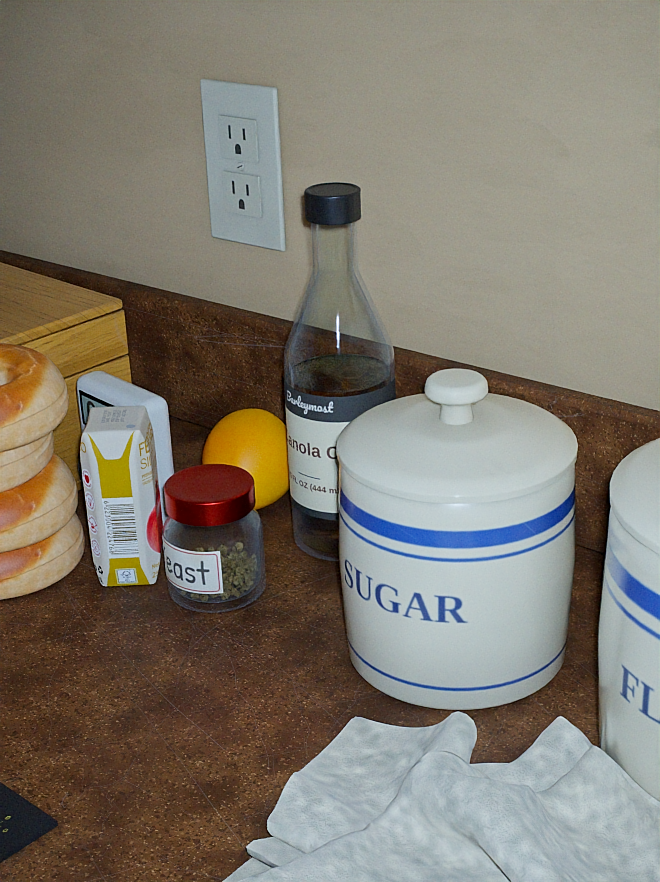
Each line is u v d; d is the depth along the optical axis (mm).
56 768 699
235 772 691
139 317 1070
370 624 728
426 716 727
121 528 836
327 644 792
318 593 843
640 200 790
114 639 805
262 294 1007
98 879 626
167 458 899
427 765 617
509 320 877
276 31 914
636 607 594
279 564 876
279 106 935
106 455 816
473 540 682
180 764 698
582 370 856
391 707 735
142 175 1043
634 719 613
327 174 929
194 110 986
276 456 913
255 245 988
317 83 907
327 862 574
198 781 685
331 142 917
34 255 1160
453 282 894
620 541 602
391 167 893
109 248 1097
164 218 1044
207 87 963
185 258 1045
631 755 623
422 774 616
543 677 738
